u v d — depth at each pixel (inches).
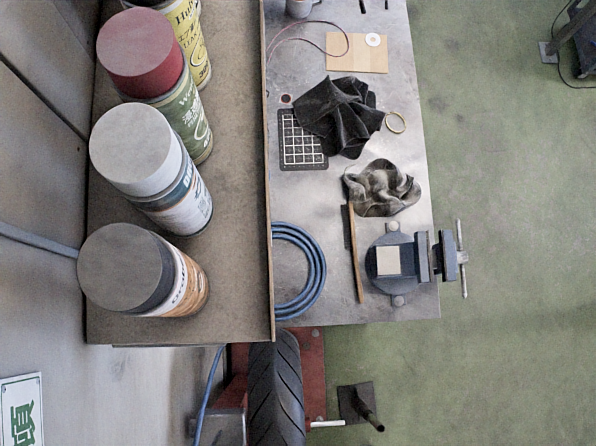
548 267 87.93
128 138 14.37
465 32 96.46
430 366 84.30
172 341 22.41
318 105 56.18
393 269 49.87
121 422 26.99
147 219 23.43
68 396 20.18
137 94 16.00
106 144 14.32
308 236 53.75
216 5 25.62
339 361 84.20
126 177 14.15
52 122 20.09
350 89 56.51
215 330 22.55
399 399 83.16
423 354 84.67
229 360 83.84
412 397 83.26
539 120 93.31
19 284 16.77
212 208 23.00
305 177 55.41
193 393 51.20
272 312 21.87
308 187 55.21
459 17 97.09
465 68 94.91
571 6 90.75
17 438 15.17
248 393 39.77
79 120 22.88
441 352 84.78
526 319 86.09
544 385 83.90
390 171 53.37
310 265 53.25
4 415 14.56
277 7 59.34
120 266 13.68
